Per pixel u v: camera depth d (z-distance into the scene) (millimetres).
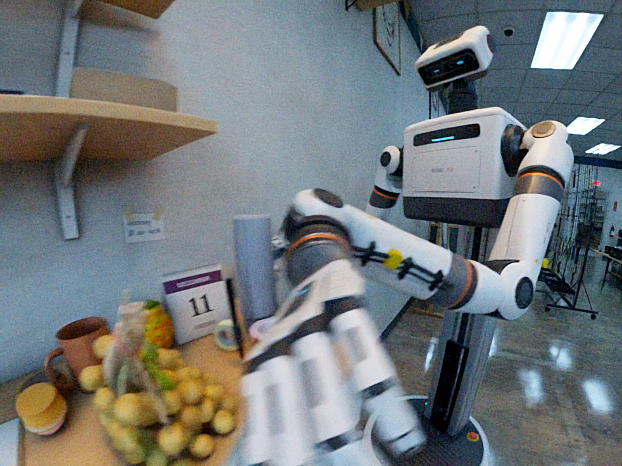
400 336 2205
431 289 284
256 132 690
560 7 1241
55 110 148
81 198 349
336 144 1076
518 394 1396
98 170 366
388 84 1506
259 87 660
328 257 193
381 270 274
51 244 314
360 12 1060
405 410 91
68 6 209
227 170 632
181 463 190
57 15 206
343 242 210
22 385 219
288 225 253
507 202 506
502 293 324
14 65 185
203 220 597
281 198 835
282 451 86
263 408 110
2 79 177
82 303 372
